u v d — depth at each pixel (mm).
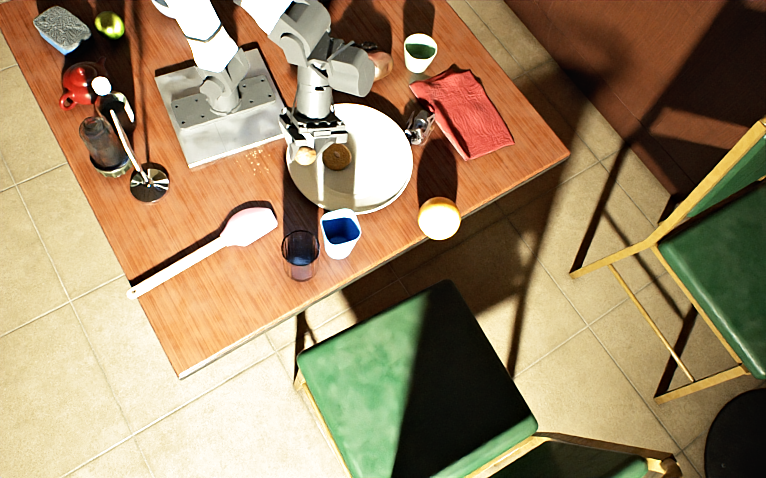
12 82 1981
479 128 1215
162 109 1156
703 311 1478
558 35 2190
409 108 1219
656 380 1820
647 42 1870
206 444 1612
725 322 1422
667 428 1766
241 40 1240
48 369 1643
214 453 1606
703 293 1446
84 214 1829
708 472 1717
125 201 1073
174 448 1600
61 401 1615
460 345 1324
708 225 1517
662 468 850
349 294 1821
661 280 1955
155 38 1219
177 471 1579
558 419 1741
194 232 1064
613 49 2001
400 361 1295
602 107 2171
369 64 879
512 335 1826
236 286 1034
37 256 1762
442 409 1265
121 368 1665
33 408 1601
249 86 1173
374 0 1322
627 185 2086
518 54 2265
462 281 1878
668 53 1823
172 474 1575
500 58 2248
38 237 1785
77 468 1556
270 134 1147
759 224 1535
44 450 1564
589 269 1815
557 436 1198
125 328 1709
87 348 1676
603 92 2132
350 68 854
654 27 1822
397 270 1869
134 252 1038
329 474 1616
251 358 1714
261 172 1126
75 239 1795
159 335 988
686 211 1374
